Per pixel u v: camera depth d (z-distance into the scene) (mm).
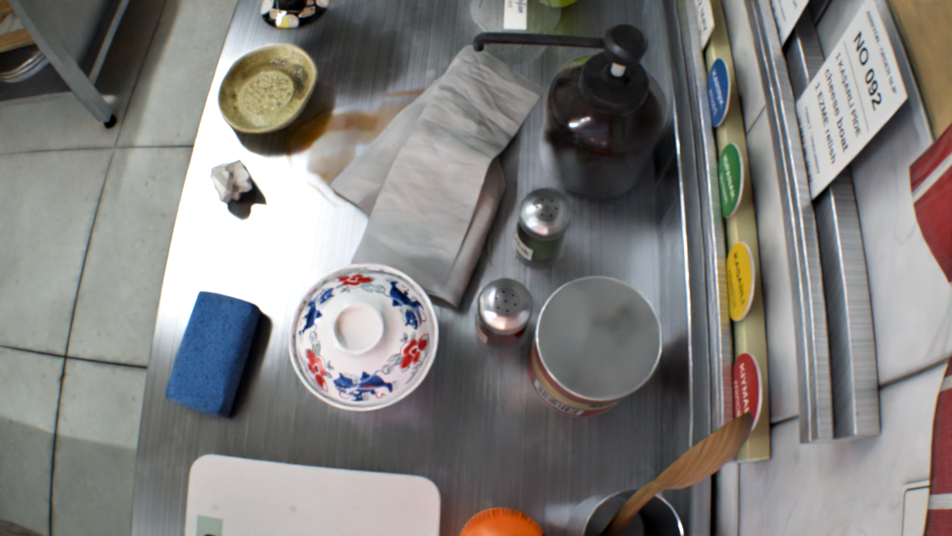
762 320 411
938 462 125
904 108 249
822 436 270
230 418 558
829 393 277
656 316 485
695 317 506
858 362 270
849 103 269
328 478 524
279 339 582
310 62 651
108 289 1523
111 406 1424
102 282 1530
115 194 1613
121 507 1343
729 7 487
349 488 522
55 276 1535
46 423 1403
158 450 547
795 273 310
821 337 286
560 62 681
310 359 502
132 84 1734
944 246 138
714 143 478
